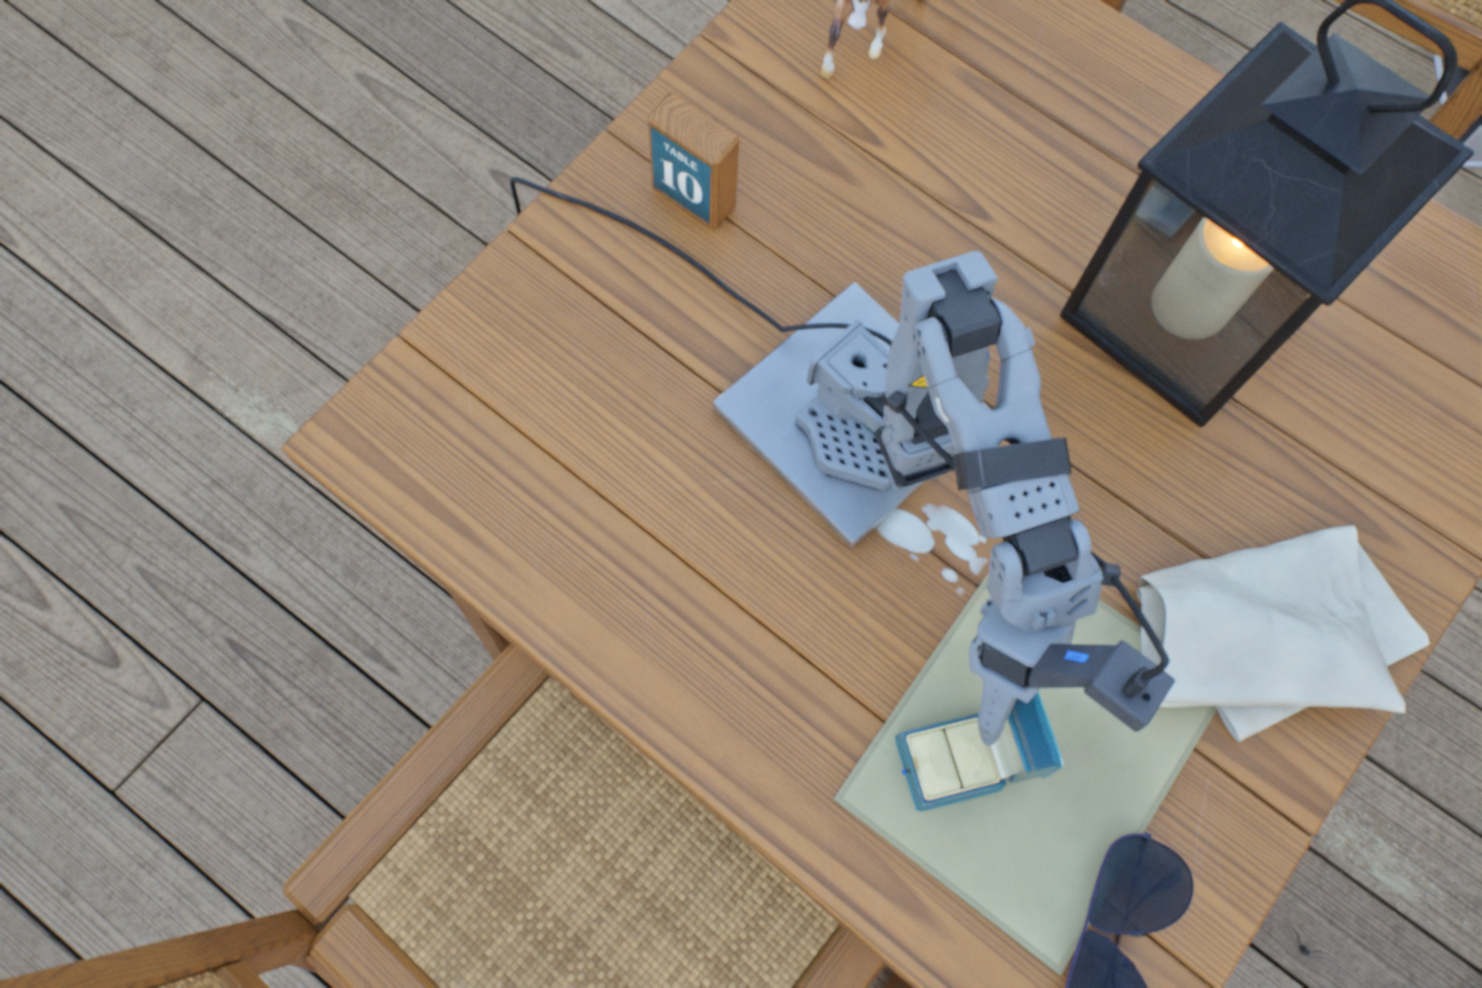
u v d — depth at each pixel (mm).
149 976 882
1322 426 1000
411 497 958
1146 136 1089
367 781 1619
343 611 1693
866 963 1135
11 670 1657
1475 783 1662
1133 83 1107
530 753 1192
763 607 936
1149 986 856
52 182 1903
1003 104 1096
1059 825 886
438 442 974
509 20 2031
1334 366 1018
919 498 970
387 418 980
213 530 1727
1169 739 909
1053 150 1082
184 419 1781
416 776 1180
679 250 1033
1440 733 1682
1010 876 874
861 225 1052
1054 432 992
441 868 1156
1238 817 895
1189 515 971
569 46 2018
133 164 1918
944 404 727
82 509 1733
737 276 1032
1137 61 1114
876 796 889
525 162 1954
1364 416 1004
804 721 908
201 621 1684
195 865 1602
